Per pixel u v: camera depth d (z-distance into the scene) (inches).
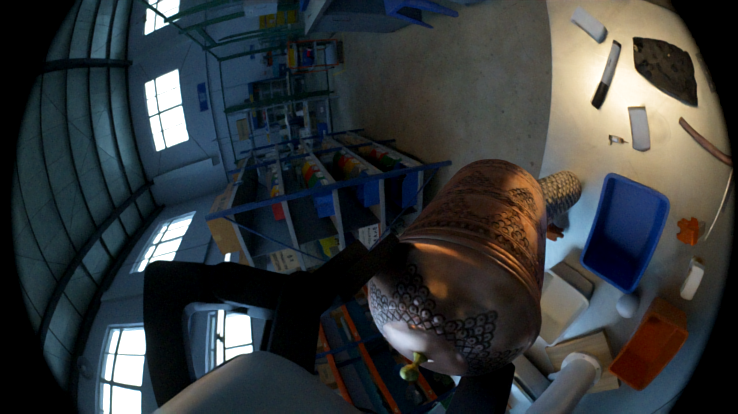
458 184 5.19
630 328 6.91
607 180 8.00
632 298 6.91
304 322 2.08
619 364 6.11
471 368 2.82
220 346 70.38
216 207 56.86
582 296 10.20
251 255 59.85
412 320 3.08
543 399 9.18
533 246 3.40
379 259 3.08
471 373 2.95
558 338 11.95
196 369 91.04
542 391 13.10
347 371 106.78
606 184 8.12
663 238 5.22
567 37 8.35
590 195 11.01
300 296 2.26
